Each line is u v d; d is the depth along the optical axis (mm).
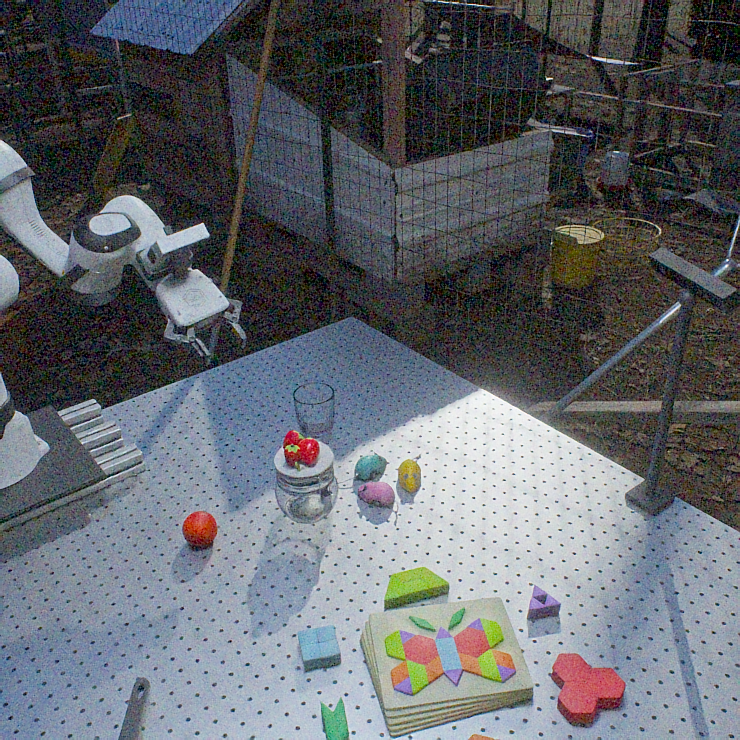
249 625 1108
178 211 4881
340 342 1844
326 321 3492
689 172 5300
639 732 945
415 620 1069
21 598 1166
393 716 953
